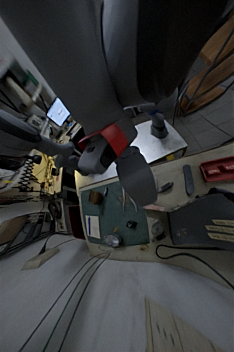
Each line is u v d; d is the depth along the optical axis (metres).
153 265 0.317
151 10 0.070
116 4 0.082
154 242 0.365
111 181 0.557
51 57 0.070
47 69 0.075
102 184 0.574
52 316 0.274
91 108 0.092
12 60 1.219
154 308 0.202
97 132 0.115
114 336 0.211
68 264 0.416
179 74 0.087
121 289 0.262
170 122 1.508
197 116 1.318
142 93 0.101
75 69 0.071
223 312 0.231
